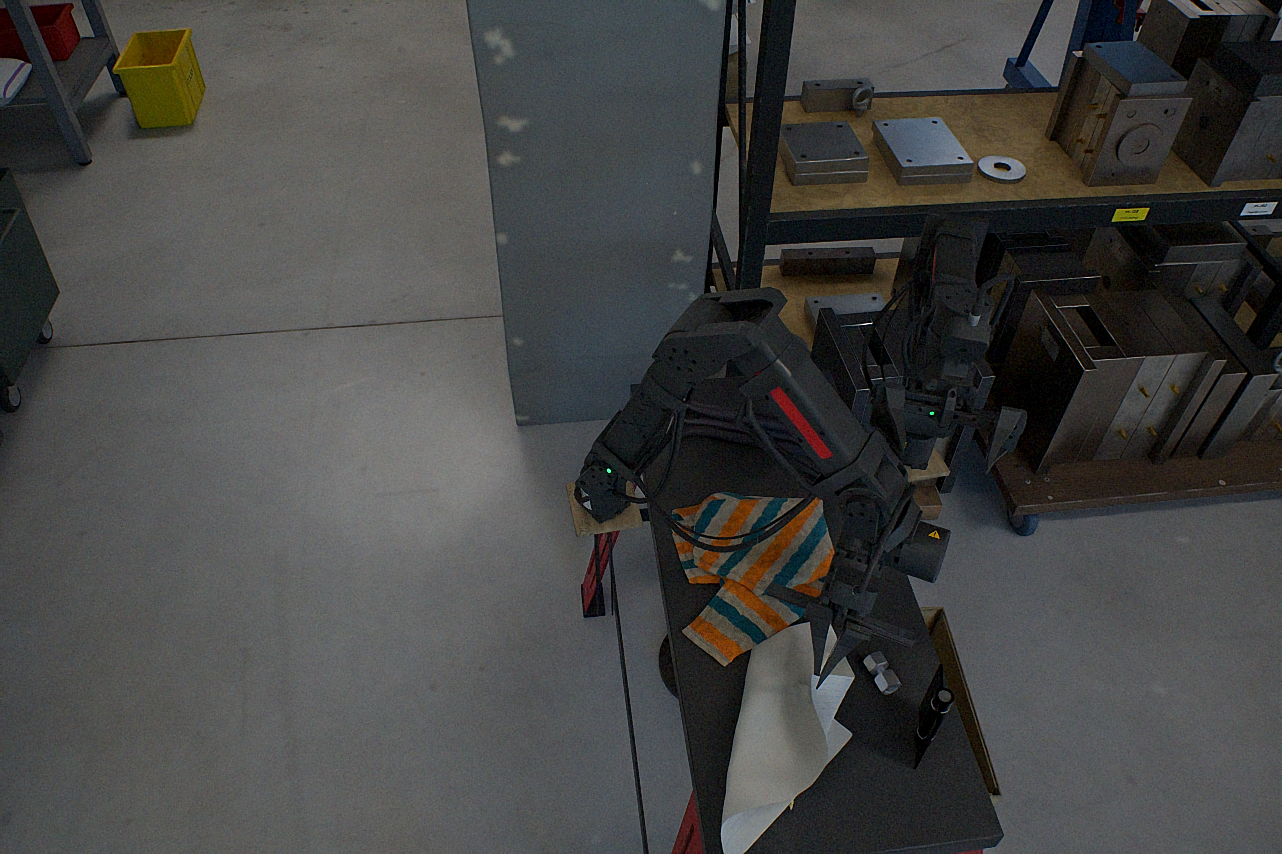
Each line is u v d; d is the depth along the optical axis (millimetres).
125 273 2621
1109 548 2011
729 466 1353
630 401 1088
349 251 2706
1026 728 1720
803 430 982
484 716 1720
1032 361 1926
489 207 2874
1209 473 1962
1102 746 1697
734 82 3333
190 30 3233
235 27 3761
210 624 1842
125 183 2945
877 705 1097
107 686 1743
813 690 1036
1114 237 2254
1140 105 1825
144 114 3149
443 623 1856
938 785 1031
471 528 2020
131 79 3058
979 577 1954
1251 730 1720
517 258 1886
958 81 3526
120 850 1537
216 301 2540
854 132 2090
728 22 2023
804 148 1931
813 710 1076
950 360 1056
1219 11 2012
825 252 2476
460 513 2048
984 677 1792
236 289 2577
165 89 3101
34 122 3212
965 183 1951
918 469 1342
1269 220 2917
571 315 2008
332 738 1684
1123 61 1871
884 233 1898
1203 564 1984
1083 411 1860
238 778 1628
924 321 1135
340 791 1617
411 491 2088
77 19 3812
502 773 1646
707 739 1065
